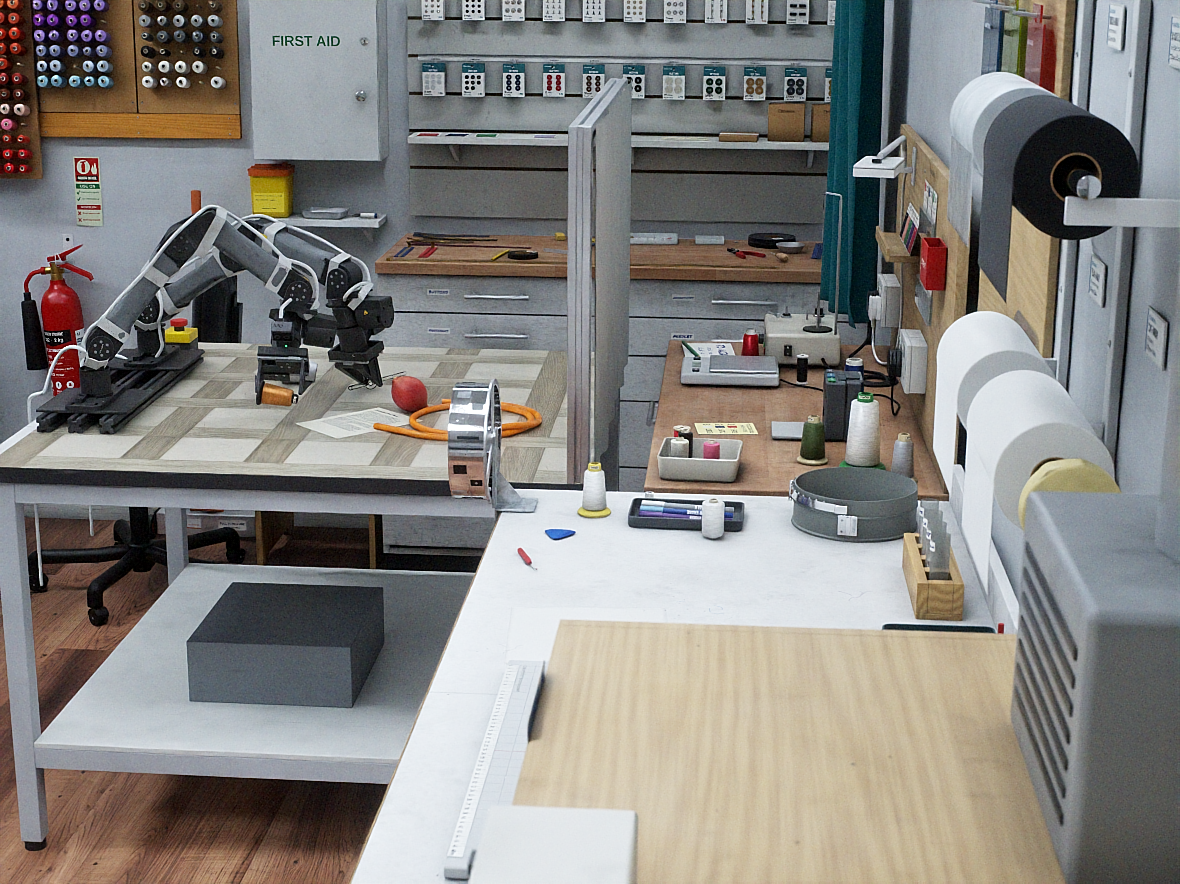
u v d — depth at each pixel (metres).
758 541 2.745
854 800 0.980
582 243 3.298
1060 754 0.904
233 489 3.466
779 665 1.160
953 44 3.353
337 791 3.982
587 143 3.252
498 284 5.011
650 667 1.156
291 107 5.280
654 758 1.029
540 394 4.065
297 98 5.272
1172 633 0.848
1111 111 1.930
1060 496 1.025
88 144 5.504
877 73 4.323
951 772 1.014
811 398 3.585
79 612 5.003
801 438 3.282
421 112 5.389
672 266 4.972
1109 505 1.010
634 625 1.225
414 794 1.934
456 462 2.799
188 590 4.490
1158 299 1.697
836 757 1.032
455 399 2.818
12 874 3.612
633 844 0.827
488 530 5.192
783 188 5.368
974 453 1.767
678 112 5.335
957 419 2.952
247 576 4.591
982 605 2.491
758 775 1.009
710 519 2.737
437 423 3.821
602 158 3.417
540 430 3.774
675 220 5.415
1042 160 1.559
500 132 5.400
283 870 3.644
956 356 1.979
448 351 4.469
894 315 3.842
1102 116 1.977
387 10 5.339
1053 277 2.216
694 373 3.659
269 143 5.311
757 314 4.980
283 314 3.839
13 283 5.631
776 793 0.988
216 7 5.296
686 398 3.577
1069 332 2.119
